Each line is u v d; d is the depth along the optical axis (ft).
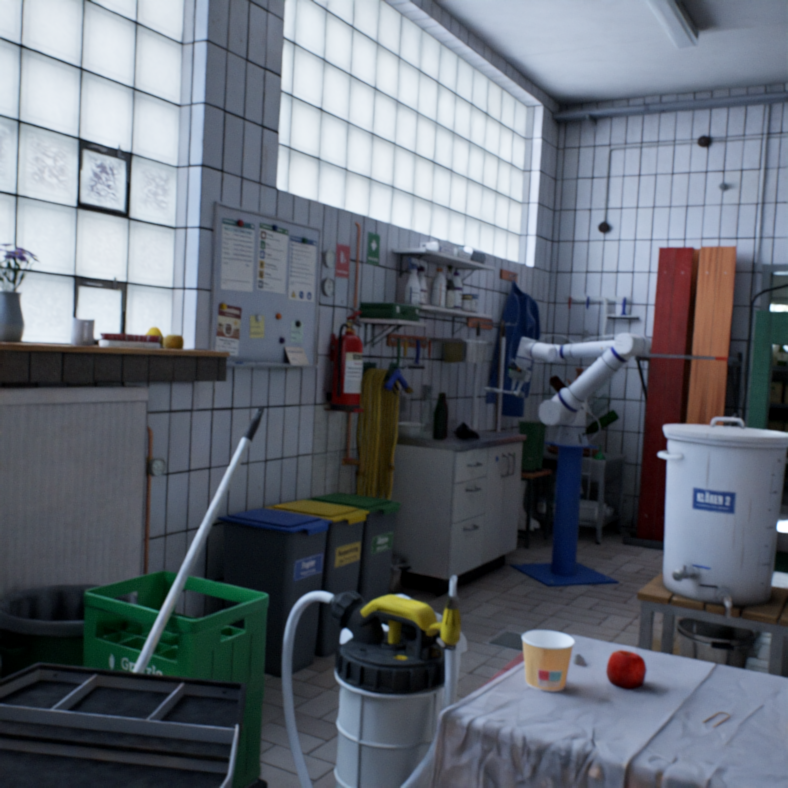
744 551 10.971
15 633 8.056
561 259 23.156
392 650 6.824
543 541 20.891
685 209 21.549
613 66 19.842
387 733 6.543
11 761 4.055
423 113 17.531
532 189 22.208
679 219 21.626
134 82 11.012
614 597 16.234
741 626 10.859
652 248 21.969
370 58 15.684
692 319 21.144
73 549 9.644
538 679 4.841
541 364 23.231
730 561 10.987
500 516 17.333
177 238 11.782
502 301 20.637
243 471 12.740
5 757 4.090
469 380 19.338
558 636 5.038
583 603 15.722
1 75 9.380
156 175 11.416
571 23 17.437
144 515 11.088
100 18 10.455
